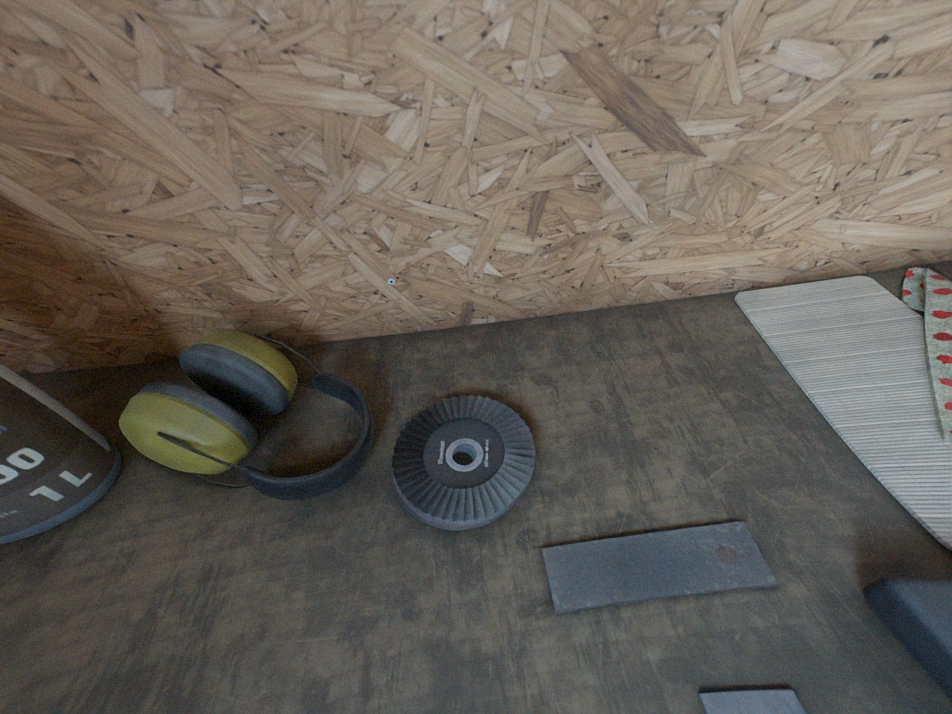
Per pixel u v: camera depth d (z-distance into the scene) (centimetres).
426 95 40.0
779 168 49.4
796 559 39.7
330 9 35.8
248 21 35.9
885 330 54.3
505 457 43.9
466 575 39.3
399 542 41.2
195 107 39.0
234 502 44.2
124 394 52.7
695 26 39.8
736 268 57.7
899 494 42.7
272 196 44.1
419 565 39.9
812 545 40.4
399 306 54.7
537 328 57.1
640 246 53.5
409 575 39.5
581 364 53.2
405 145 42.4
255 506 43.9
